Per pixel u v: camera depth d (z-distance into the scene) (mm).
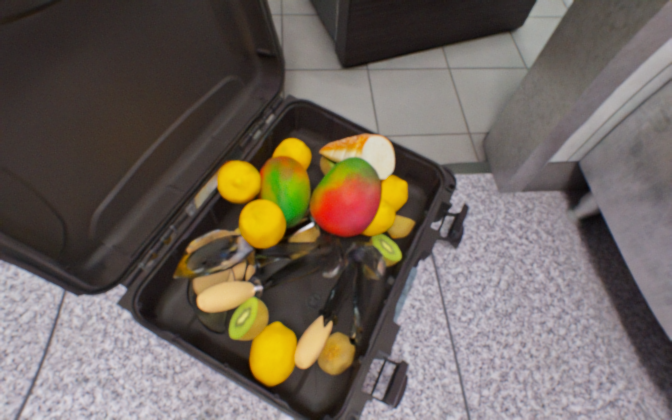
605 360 599
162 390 536
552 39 565
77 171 442
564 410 560
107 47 429
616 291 656
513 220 711
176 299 576
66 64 399
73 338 562
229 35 580
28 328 566
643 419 565
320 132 730
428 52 927
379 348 502
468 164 767
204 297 460
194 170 565
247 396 540
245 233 498
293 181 563
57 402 524
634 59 467
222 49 581
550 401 564
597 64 484
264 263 600
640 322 633
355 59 858
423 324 606
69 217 451
